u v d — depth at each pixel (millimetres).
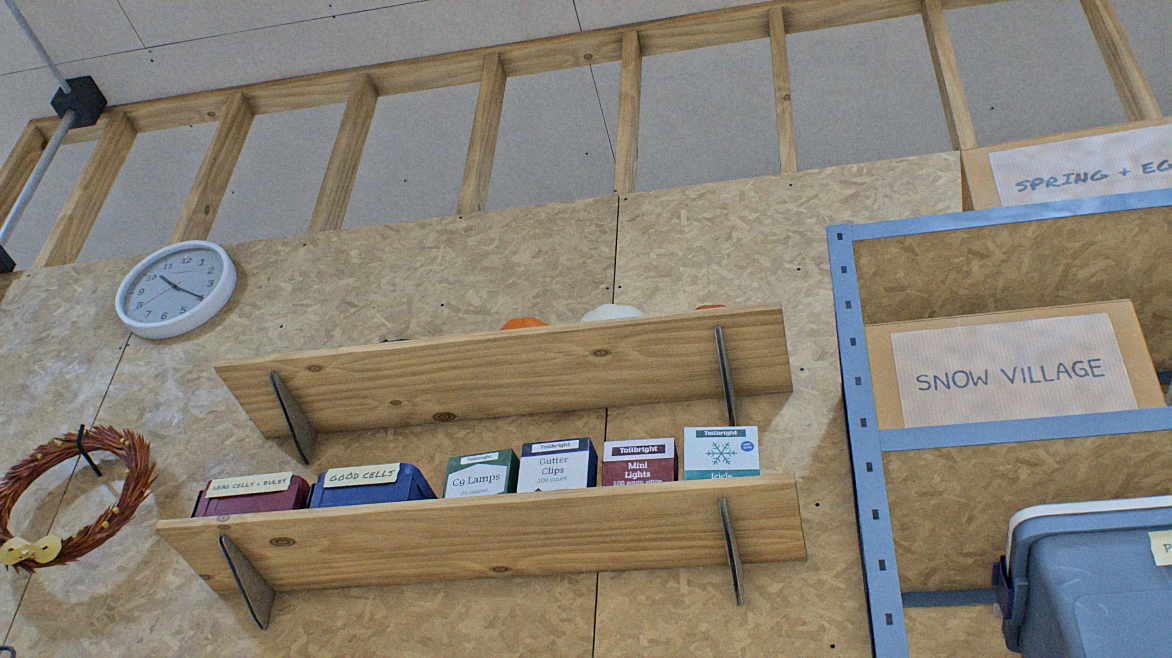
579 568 2086
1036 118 3426
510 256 2714
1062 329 1737
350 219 3928
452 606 2117
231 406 2592
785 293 2439
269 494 2132
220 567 2166
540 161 3675
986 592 1898
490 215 2829
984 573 1865
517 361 2246
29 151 3608
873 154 3569
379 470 2101
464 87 3474
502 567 2101
